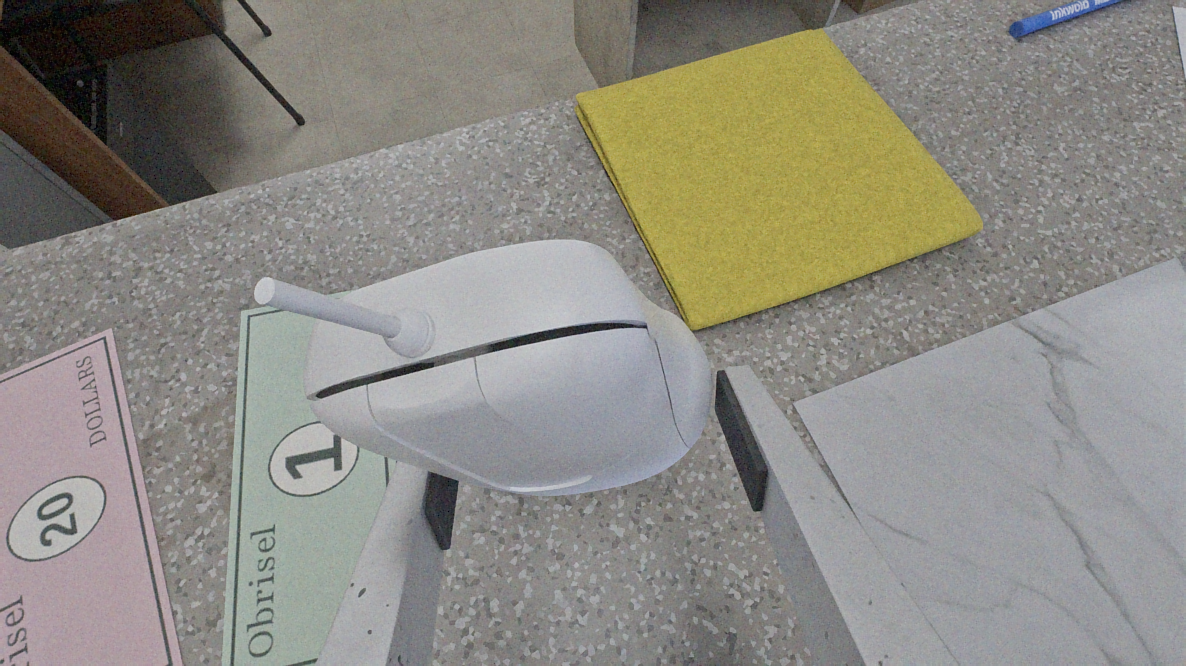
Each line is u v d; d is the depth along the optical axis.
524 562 0.212
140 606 0.206
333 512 0.220
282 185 0.294
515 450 0.090
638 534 0.216
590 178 0.293
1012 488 0.220
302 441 0.233
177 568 0.212
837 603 0.086
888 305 0.258
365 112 1.628
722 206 0.271
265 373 0.246
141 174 1.140
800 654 0.197
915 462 0.225
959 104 0.313
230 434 0.235
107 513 0.221
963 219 0.260
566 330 0.088
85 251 0.277
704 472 0.226
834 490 0.104
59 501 0.223
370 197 0.289
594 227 0.279
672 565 0.211
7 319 0.260
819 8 1.518
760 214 0.269
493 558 0.212
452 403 0.075
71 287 0.268
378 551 0.104
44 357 0.251
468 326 0.076
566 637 0.201
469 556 0.213
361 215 0.284
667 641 0.200
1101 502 0.217
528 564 0.211
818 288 0.253
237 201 0.289
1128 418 0.232
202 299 0.264
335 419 0.084
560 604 0.205
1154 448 0.226
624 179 0.278
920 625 0.082
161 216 0.286
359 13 1.825
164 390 0.244
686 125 0.288
